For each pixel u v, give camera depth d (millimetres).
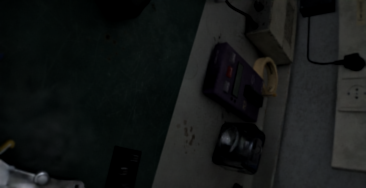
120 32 312
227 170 490
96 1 281
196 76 424
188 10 409
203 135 436
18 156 221
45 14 242
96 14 287
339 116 494
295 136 577
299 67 642
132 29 326
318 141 534
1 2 211
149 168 343
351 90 488
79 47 272
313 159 525
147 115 343
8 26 216
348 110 479
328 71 581
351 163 442
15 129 220
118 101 309
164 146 368
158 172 358
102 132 292
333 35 606
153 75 352
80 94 272
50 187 239
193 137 416
